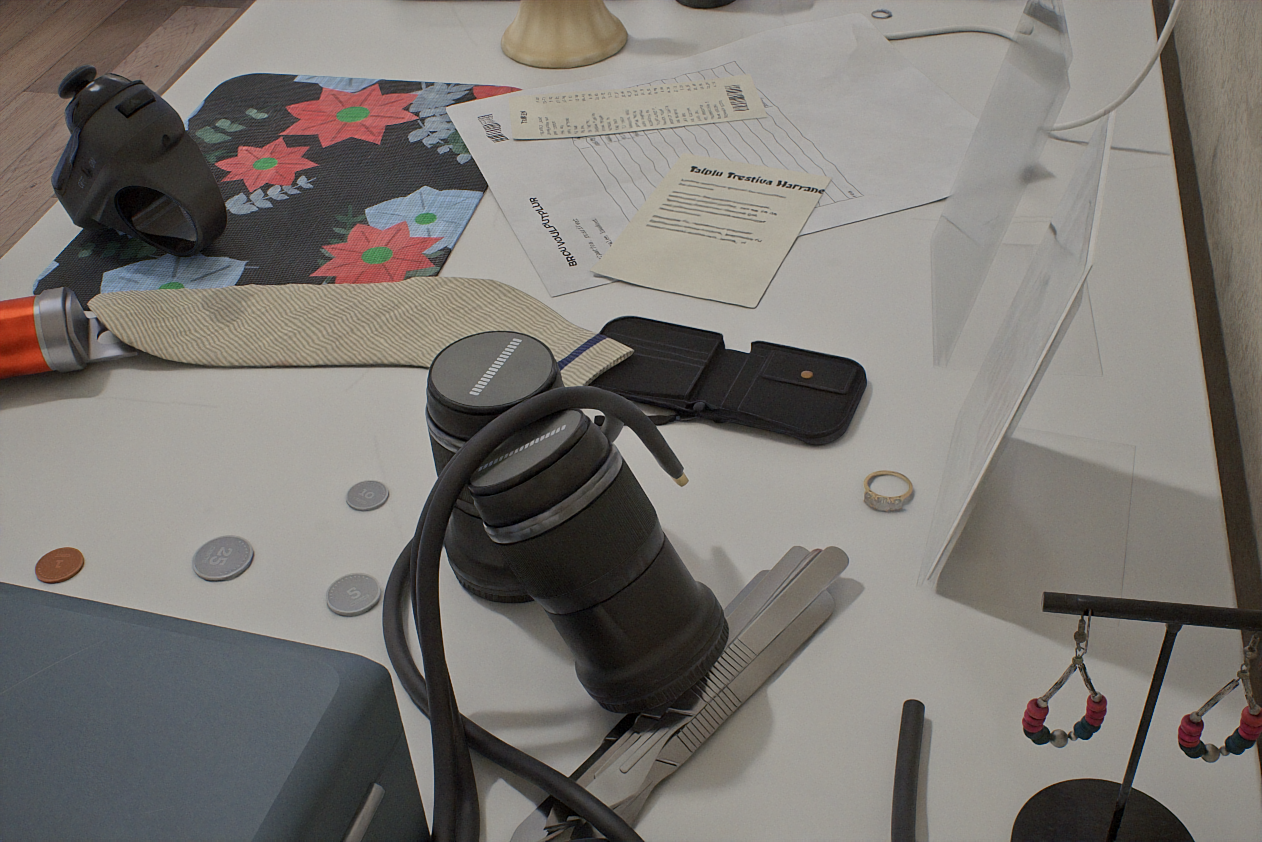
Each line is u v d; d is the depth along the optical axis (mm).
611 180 779
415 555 479
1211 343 722
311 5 986
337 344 670
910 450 596
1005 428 478
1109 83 836
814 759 479
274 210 771
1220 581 531
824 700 498
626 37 913
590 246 729
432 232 745
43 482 610
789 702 498
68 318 648
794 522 567
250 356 667
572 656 519
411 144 820
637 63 889
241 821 361
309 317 686
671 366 640
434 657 470
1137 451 588
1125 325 655
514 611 538
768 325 670
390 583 542
